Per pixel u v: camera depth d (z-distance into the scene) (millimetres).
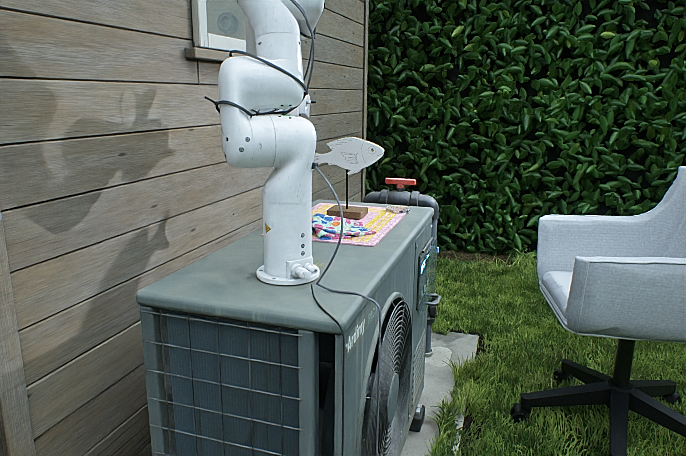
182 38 1473
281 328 933
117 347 1320
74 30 1118
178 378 1021
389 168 3838
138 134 1330
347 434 963
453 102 3639
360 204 1785
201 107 1583
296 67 988
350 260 1183
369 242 1313
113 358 1310
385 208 1706
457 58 3550
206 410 1001
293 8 1046
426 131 3728
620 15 3276
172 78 1443
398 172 3832
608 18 3243
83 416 1232
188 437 1048
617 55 3302
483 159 3698
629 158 3386
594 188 3535
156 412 1044
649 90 3243
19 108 1009
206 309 945
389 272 1165
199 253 1638
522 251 3761
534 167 3523
